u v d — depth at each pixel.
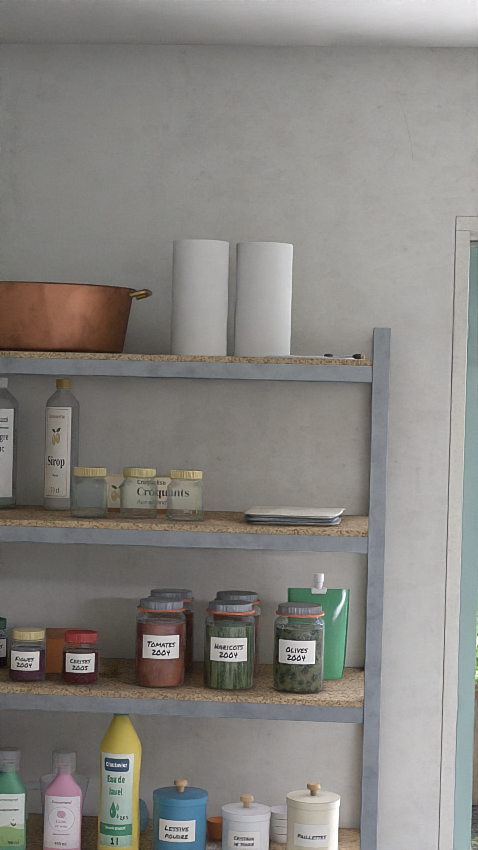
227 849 3.217
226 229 3.507
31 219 3.542
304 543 3.121
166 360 3.136
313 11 3.165
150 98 3.514
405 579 3.490
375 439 3.103
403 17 3.197
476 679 7.659
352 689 3.238
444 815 3.492
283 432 3.505
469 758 3.815
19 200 3.543
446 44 3.436
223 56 3.499
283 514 3.178
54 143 3.534
